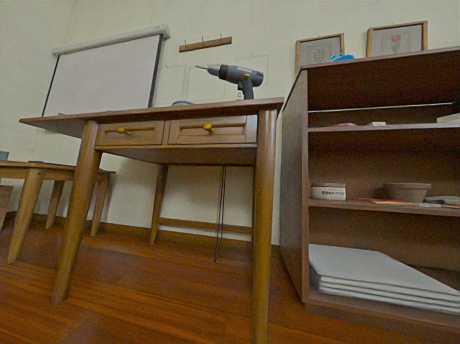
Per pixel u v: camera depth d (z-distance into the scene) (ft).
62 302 1.298
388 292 1.215
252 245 2.172
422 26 2.313
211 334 1.082
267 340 1.058
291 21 2.890
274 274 1.848
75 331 1.060
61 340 0.998
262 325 0.908
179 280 1.656
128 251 2.265
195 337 1.056
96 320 1.149
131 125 1.404
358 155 2.186
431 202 1.737
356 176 2.148
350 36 2.590
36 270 1.716
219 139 1.182
